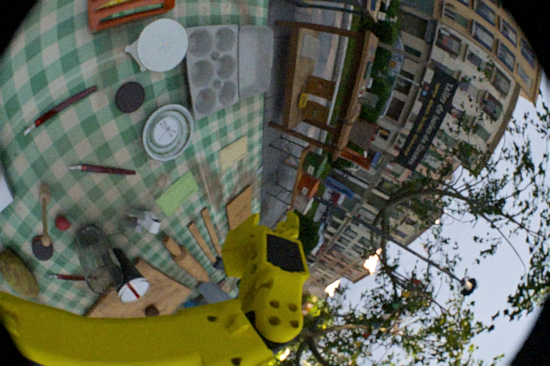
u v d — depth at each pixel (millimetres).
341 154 2036
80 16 54
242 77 351
